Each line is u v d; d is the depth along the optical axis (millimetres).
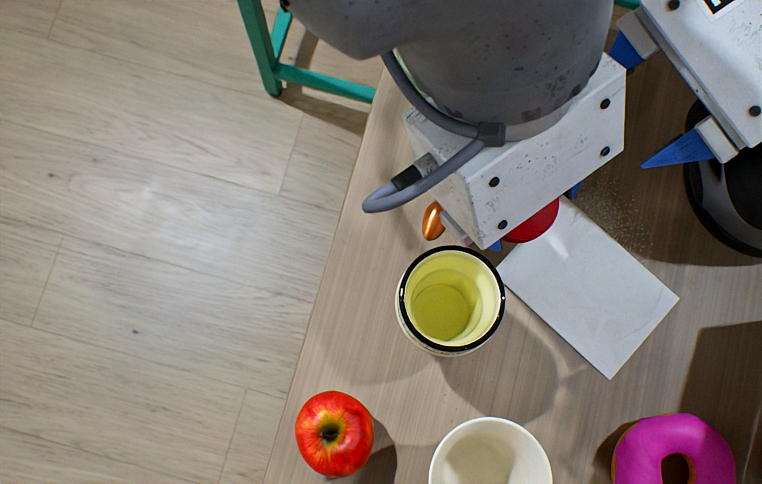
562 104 391
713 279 736
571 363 717
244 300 1625
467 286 684
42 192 1663
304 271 1639
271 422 1577
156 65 1724
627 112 767
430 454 699
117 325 1610
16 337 1601
